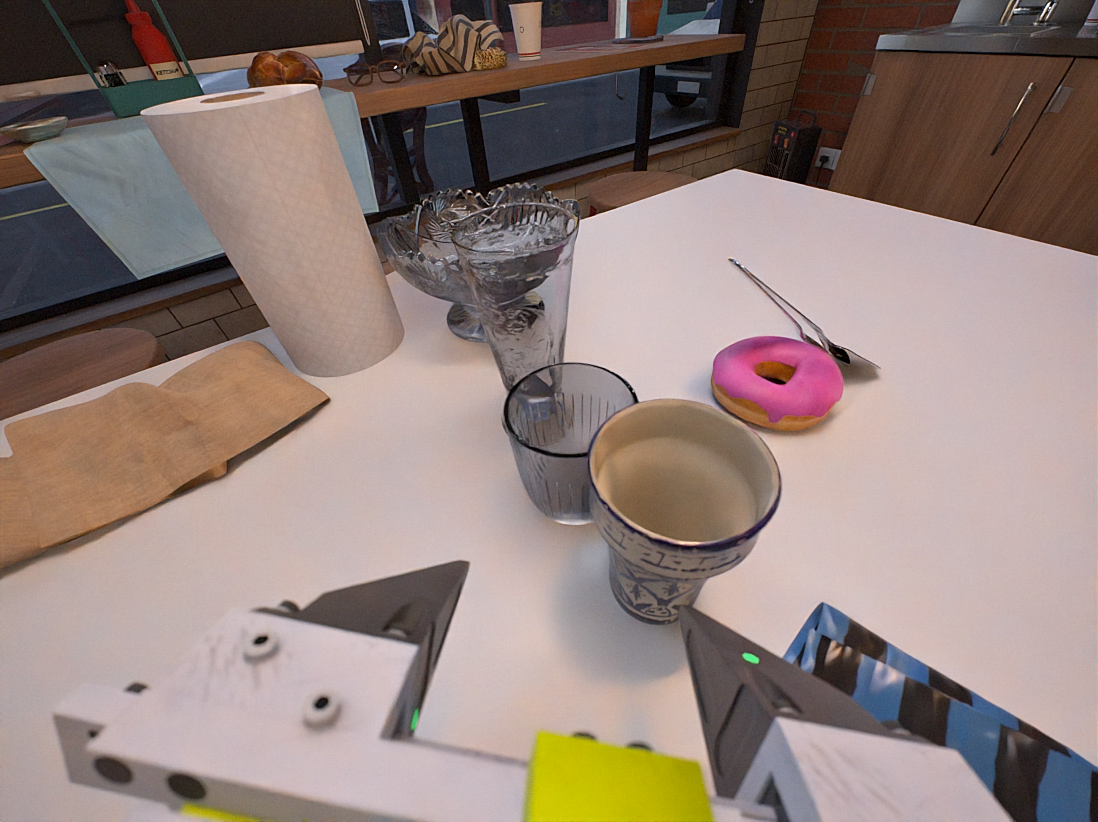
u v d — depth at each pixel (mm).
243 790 64
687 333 448
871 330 431
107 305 1066
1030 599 239
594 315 486
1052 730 197
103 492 317
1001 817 80
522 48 1080
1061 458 305
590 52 1145
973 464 307
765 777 92
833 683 206
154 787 65
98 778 65
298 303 375
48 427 321
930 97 1303
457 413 383
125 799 201
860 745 90
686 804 63
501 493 317
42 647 256
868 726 99
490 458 342
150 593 277
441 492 321
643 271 555
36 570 295
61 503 306
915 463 311
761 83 1887
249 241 335
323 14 1019
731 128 1961
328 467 347
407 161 1322
